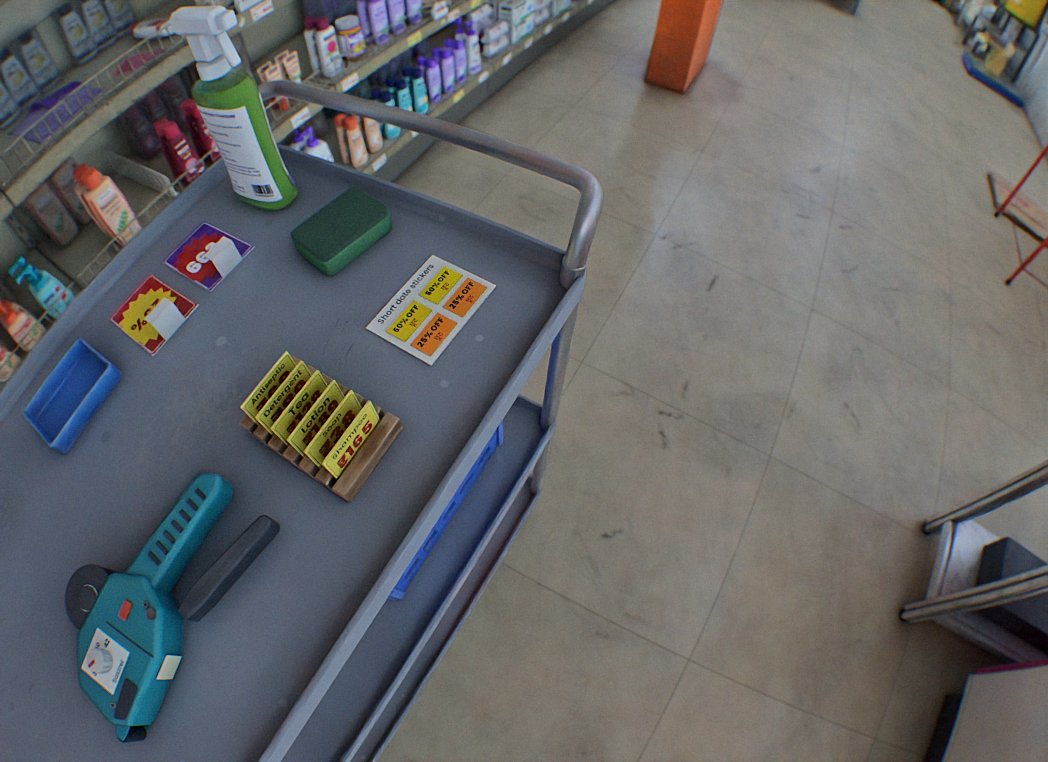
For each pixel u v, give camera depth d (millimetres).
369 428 420
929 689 1017
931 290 1680
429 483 426
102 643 309
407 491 422
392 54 1440
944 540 1099
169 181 1129
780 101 2256
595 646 1130
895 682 1040
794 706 1038
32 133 742
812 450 1365
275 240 556
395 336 490
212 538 396
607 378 1470
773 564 1215
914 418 1413
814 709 1029
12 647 326
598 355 1505
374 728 907
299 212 578
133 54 869
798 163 1999
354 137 1539
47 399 447
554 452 1363
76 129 729
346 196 544
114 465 423
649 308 1589
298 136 1420
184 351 485
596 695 1074
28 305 946
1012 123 2597
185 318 502
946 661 1049
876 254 1753
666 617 1160
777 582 1192
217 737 318
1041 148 2491
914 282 1694
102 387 447
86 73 855
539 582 1203
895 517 1262
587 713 1054
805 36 2749
